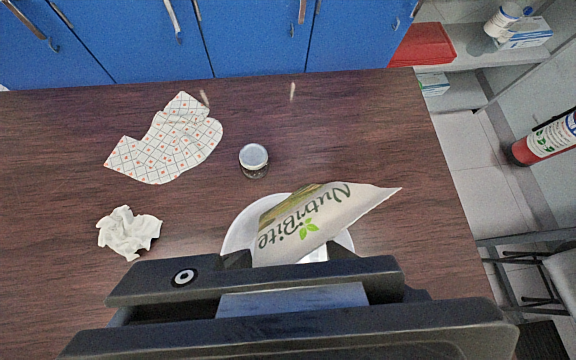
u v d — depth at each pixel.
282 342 0.056
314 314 0.060
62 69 0.708
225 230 0.564
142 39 0.658
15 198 0.562
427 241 0.580
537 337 1.176
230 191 0.594
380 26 0.729
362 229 0.581
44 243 0.534
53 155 0.599
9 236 0.535
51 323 0.488
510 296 1.257
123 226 0.540
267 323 0.060
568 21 1.218
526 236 1.027
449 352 0.052
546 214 1.415
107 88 0.667
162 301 0.074
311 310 0.061
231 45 0.716
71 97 0.652
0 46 0.620
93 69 0.723
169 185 0.590
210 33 0.671
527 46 1.253
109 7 0.572
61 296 0.504
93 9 0.571
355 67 0.874
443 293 0.545
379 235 0.579
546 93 1.344
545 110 1.359
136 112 0.648
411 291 0.092
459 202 0.616
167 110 0.652
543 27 1.213
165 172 0.598
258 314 0.065
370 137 0.662
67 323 0.490
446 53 1.163
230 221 0.571
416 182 0.627
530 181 1.478
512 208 1.488
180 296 0.074
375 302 0.074
